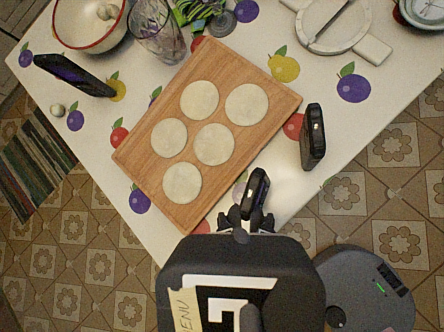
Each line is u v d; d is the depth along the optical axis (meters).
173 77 0.432
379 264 0.833
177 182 0.407
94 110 0.486
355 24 0.367
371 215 0.996
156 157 0.427
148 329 1.188
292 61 0.391
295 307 0.068
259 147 0.374
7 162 1.585
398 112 0.342
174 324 0.073
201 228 0.395
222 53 0.417
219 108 0.407
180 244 0.086
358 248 0.898
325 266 0.874
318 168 0.359
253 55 0.410
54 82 0.525
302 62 0.386
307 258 0.076
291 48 0.394
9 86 1.508
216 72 0.417
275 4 0.411
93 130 0.480
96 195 1.371
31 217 1.477
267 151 0.383
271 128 0.376
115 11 0.477
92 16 0.509
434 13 0.337
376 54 0.348
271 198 0.372
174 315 0.072
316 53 0.382
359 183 1.023
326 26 0.379
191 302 0.071
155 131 0.431
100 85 0.432
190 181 0.401
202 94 0.416
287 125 0.380
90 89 0.448
